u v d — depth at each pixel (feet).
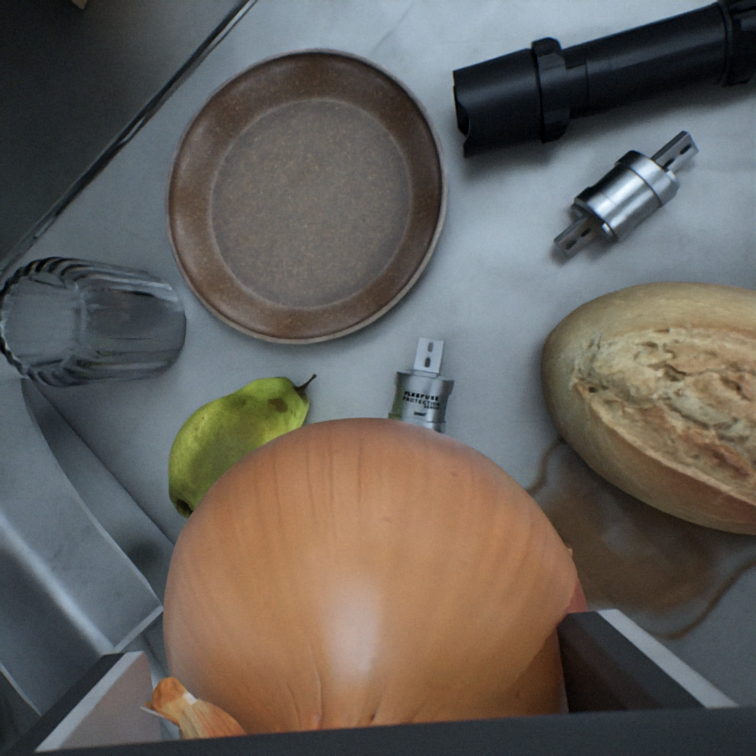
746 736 0.184
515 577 0.398
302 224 1.372
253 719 0.394
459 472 0.434
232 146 1.400
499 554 0.401
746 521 1.017
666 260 1.210
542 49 1.128
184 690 0.418
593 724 0.196
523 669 0.384
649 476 1.041
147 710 0.410
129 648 1.375
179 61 2.395
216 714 0.389
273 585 0.401
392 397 1.360
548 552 0.422
